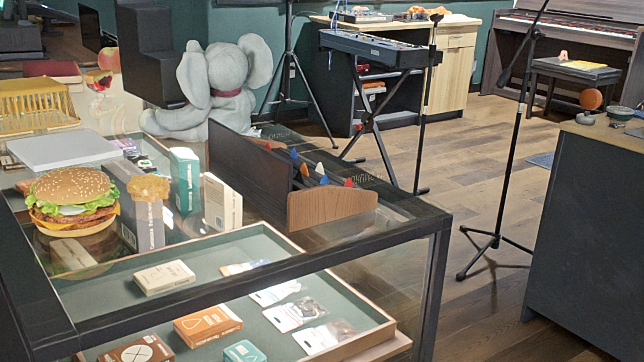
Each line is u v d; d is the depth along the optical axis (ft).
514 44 18.843
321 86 14.556
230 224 4.357
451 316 7.486
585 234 6.499
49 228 2.470
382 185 3.321
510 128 15.507
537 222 10.213
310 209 2.696
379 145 10.922
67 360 4.131
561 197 6.652
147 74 4.468
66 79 4.941
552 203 6.760
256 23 13.713
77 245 4.830
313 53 14.574
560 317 6.966
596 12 16.228
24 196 4.721
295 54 14.636
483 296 7.955
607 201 6.223
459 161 12.924
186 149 4.710
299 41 14.576
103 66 5.327
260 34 13.871
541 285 7.097
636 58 14.815
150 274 3.673
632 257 6.121
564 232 6.706
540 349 6.970
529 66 7.826
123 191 3.986
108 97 6.038
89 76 4.571
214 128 3.129
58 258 4.729
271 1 13.681
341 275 8.263
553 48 17.824
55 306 2.118
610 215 6.225
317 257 2.530
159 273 3.689
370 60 15.259
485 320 7.446
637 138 6.038
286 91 13.043
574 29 15.961
